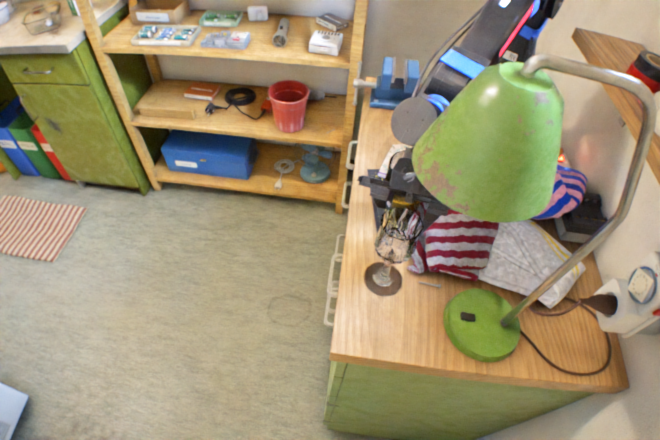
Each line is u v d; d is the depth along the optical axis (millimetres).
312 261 1702
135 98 1688
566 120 847
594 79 249
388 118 925
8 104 1825
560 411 714
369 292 633
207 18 1393
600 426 586
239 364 1416
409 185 475
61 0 1463
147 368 1393
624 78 243
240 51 1268
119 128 1605
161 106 1571
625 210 343
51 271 1631
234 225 1816
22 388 1313
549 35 956
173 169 1878
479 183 288
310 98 1658
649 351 511
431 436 1137
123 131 1639
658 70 448
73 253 1693
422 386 697
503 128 262
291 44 1304
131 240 1747
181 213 1853
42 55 1264
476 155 280
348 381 739
